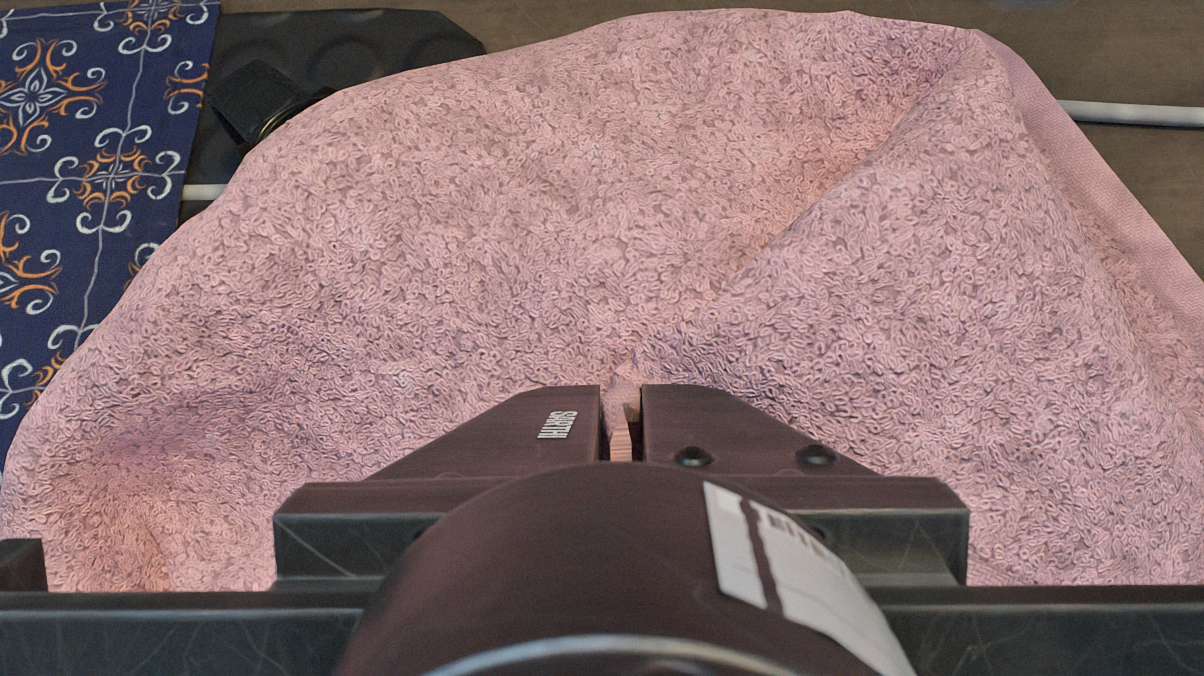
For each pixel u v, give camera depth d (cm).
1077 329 19.0
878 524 11.3
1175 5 28.9
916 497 11.6
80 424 20.5
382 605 8.9
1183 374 23.9
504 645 6.7
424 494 12.0
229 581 22.3
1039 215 19.3
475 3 31.4
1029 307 18.8
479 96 22.2
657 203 20.9
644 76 22.9
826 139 22.7
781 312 18.7
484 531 8.9
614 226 20.7
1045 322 18.9
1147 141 27.1
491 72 22.9
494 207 20.9
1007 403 18.8
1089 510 19.0
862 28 22.6
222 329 20.2
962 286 18.7
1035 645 10.3
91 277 27.9
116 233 28.4
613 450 18.3
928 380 18.8
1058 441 18.9
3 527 20.7
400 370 21.0
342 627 10.4
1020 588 10.6
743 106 22.5
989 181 19.1
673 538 8.2
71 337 27.2
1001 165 19.3
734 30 23.0
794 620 7.4
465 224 20.8
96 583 21.5
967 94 19.9
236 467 22.5
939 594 10.5
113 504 22.3
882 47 22.5
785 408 19.1
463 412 20.9
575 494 9.2
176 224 28.3
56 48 31.7
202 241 20.2
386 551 11.4
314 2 32.0
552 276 20.5
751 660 6.6
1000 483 18.9
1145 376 19.3
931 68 22.1
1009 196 19.2
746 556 8.2
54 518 20.9
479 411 20.9
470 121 21.8
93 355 20.2
